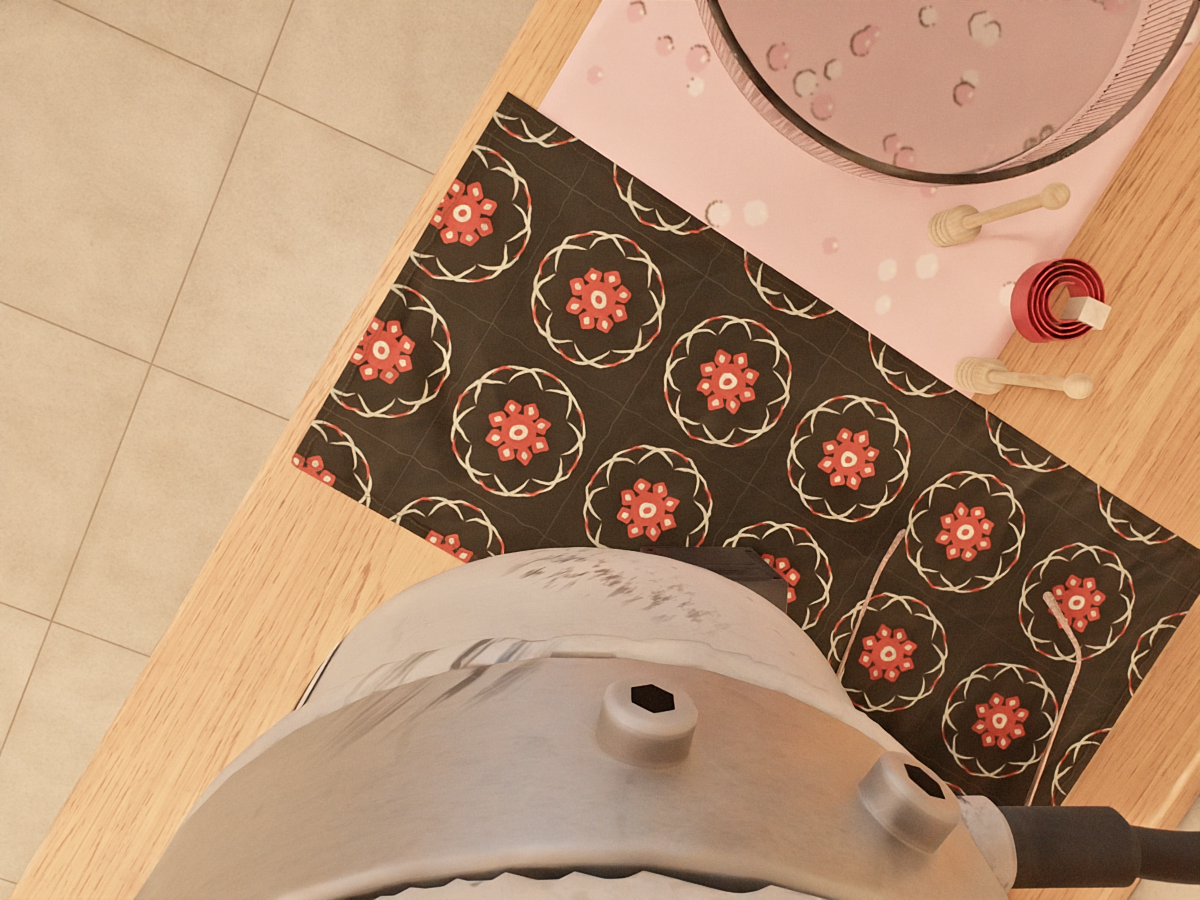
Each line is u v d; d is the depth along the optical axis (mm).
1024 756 526
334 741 57
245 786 58
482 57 1295
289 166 1288
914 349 487
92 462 1315
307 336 1322
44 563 1327
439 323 460
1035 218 484
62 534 1324
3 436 1298
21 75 1238
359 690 63
